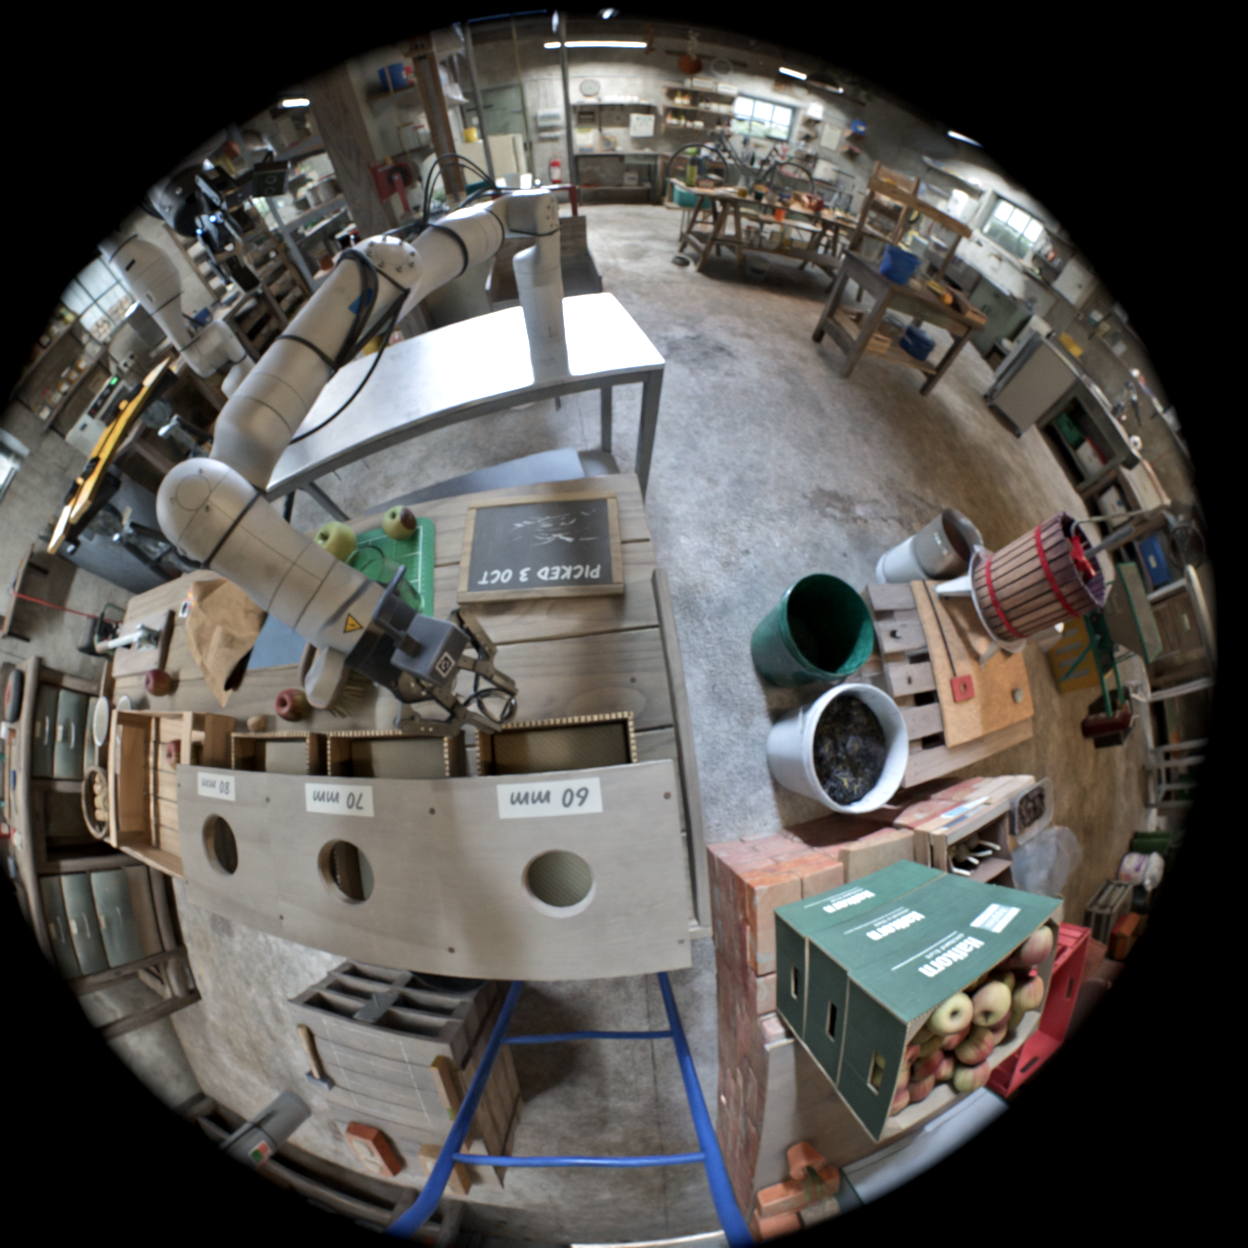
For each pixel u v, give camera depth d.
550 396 0.660
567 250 1.184
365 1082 0.503
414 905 0.274
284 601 0.223
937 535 0.988
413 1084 0.517
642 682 0.479
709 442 1.586
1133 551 1.176
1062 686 1.105
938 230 1.859
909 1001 0.243
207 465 0.160
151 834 0.402
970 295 1.869
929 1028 0.203
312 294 2.294
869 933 0.441
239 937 0.972
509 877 0.283
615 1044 0.888
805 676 1.032
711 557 1.408
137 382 1.078
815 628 1.270
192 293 1.216
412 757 0.443
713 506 1.477
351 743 0.457
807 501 1.480
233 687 0.496
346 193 0.620
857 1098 0.219
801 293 2.182
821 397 1.705
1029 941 0.206
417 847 0.291
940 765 0.880
